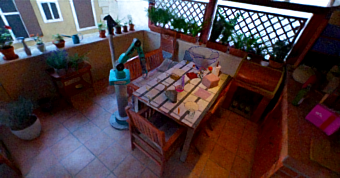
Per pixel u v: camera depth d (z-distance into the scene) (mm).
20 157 1947
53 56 2382
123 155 2090
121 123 2460
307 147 1248
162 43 3848
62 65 2296
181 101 1954
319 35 2154
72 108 2722
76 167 1907
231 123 2765
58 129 2338
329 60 2414
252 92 3134
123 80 2030
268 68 2512
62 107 2720
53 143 2143
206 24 3118
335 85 1901
